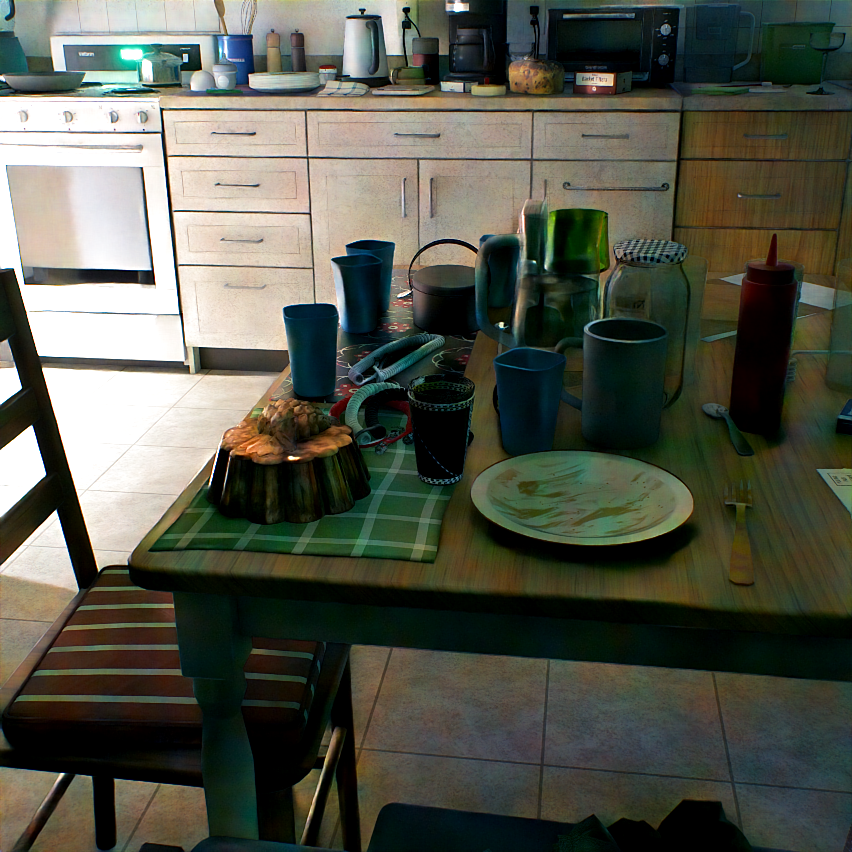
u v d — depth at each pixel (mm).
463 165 3198
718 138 3075
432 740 1806
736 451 1083
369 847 965
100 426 3169
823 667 869
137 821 1635
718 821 882
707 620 814
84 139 3334
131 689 1138
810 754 1764
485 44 3316
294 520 942
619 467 1015
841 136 3025
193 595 914
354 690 1940
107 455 2965
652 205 3161
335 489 955
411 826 979
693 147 3093
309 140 3238
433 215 3266
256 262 3408
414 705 1897
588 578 850
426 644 917
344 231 3328
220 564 877
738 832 871
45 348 3637
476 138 3164
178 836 1605
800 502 974
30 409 1300
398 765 1748
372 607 911
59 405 3340
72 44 3783
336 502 956
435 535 918
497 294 1584
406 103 3141
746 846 873
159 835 1607
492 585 841
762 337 1088
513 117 3126
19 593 2273
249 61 3657
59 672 1171
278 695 1128
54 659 1195
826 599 817
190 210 3378
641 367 1053
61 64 3815
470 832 970
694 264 3219
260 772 1068
